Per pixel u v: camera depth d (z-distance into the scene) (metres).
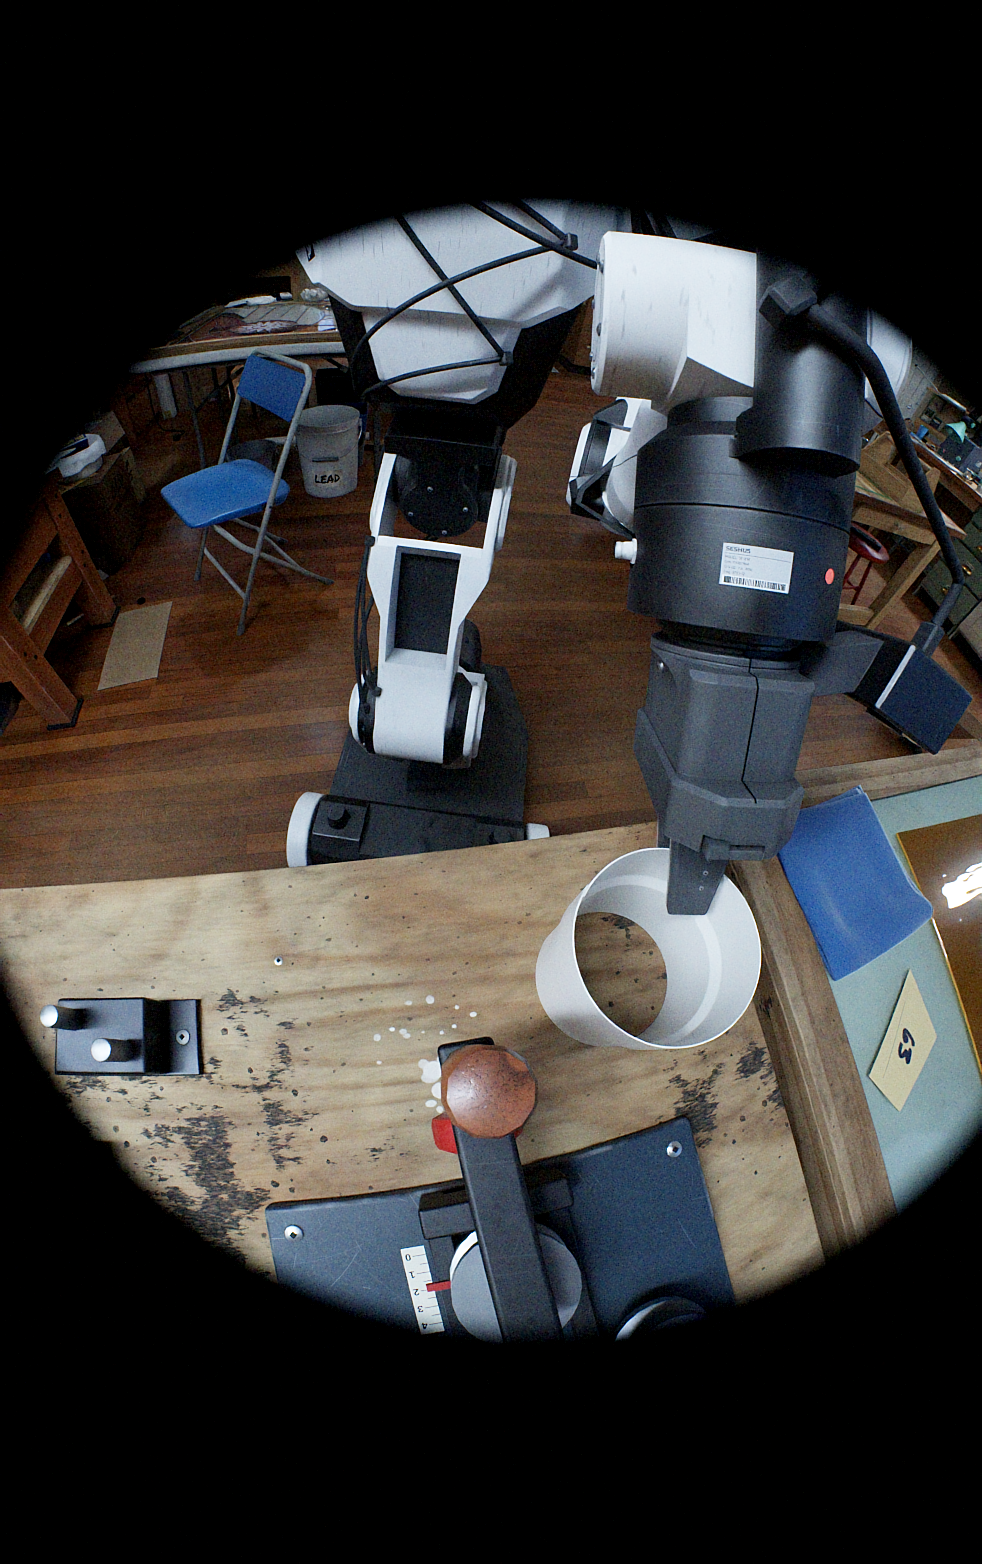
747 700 0.162
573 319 0.344
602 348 0.133
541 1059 0.255
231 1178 0.186
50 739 1.140
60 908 0.233
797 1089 0.302
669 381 0.143
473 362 0.350
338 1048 0.238
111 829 1.061
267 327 1.416
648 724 0.232
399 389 0.387
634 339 0.128
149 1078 0.201
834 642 0.185
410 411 0.438
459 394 0.393
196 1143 0.190
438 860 0.309
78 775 1.110
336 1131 0.213
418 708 0.666
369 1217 0.184
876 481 1.444
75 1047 0.176
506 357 0.344
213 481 1.279
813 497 0.132
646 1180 0.215
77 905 0.238
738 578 0.146
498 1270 0.134
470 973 0.275
